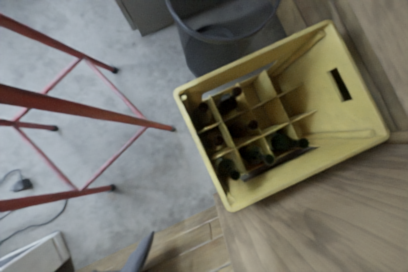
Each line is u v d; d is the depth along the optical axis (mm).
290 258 224
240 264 251
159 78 615
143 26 576
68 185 426
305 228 262
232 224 361
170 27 623
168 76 616
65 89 614
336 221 248
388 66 302
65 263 591
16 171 603
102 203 599
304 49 418
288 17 576
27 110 438
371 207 245
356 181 315
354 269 179
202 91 417
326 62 392
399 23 265
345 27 428
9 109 612
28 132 609
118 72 617
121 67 617
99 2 627
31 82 616
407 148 343
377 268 171
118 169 603
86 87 615
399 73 292
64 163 604
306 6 498
